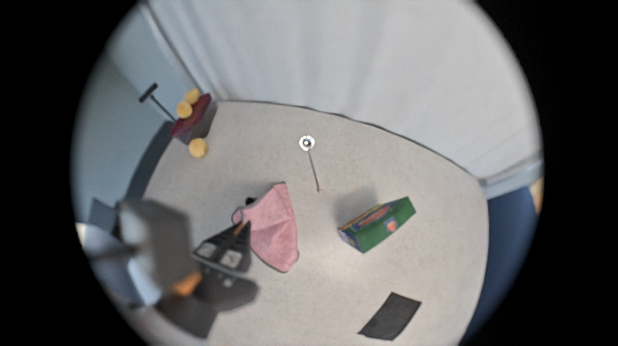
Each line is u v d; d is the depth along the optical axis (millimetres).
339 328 149
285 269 219
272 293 206
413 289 170
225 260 94
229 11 138
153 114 1742
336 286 211
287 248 255
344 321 159
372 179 322
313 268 236
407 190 300
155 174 370
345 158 353
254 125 430
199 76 403
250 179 339
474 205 229
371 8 102
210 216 292
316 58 261
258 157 368
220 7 119
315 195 313
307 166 348
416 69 177
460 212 236
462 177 291
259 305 187
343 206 297
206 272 71
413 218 263
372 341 106
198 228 274
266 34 215
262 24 186
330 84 328
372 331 126
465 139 218
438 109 223
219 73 380
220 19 158
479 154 202
